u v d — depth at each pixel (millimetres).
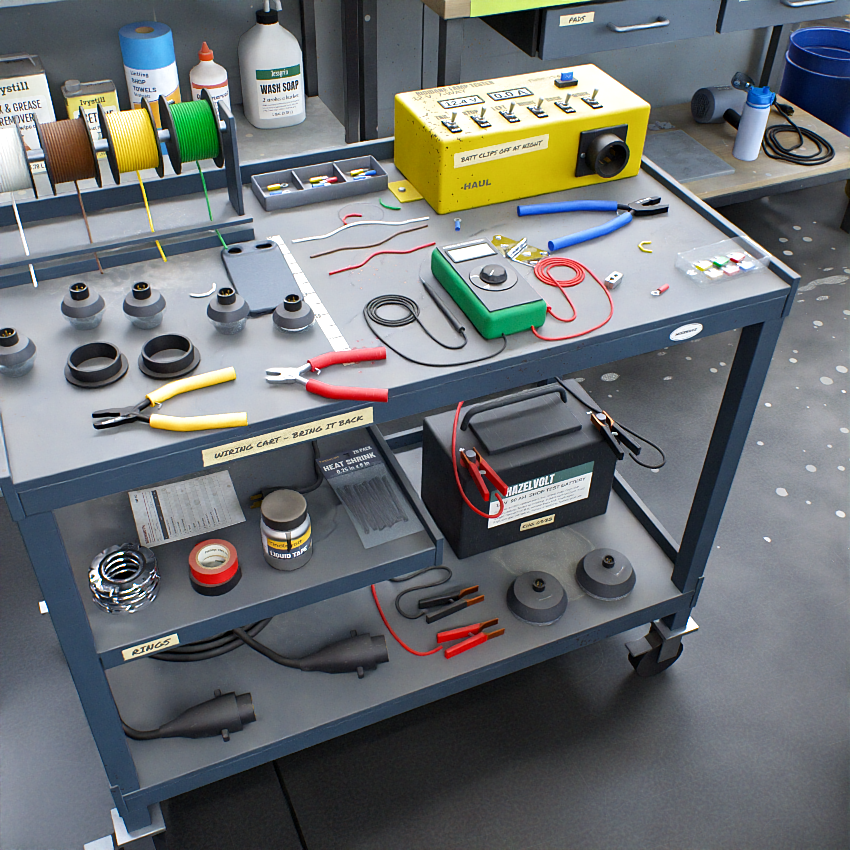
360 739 1751
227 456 1091
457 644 1595
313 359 1140
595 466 1740
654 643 1803
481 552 1761
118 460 1034
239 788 1677
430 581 1715
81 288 1184
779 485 2259
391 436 1950
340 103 2788
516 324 1195
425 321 1227
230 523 1369
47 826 1619
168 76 2309
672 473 2281
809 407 2471
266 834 1618
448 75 2212
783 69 3675
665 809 1666
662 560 1763
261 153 2435
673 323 1256
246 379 1133
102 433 1059
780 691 1846
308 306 1200
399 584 1709
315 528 1369
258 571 1309
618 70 3098
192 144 1300
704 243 1383
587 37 2289
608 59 3058
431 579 1719
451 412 1746
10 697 1798
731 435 1469
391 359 1168
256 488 1425
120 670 1565
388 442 1949
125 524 1366
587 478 1751
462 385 1172
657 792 1689
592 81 1512
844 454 2343
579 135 1434
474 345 1192
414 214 1425
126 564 1285
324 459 1459
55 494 1029
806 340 2685
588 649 1907
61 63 2426
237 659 1586
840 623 1968
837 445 2367
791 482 2267
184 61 2543
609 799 1677
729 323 1302
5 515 2134
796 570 2069
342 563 1323
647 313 1251
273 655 1565
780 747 1758
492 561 1753
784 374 2570
